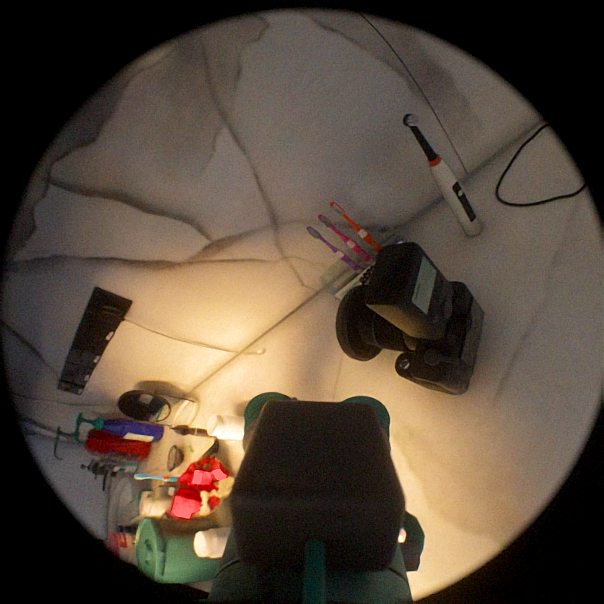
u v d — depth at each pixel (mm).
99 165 365
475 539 264
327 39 291
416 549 69
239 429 615
